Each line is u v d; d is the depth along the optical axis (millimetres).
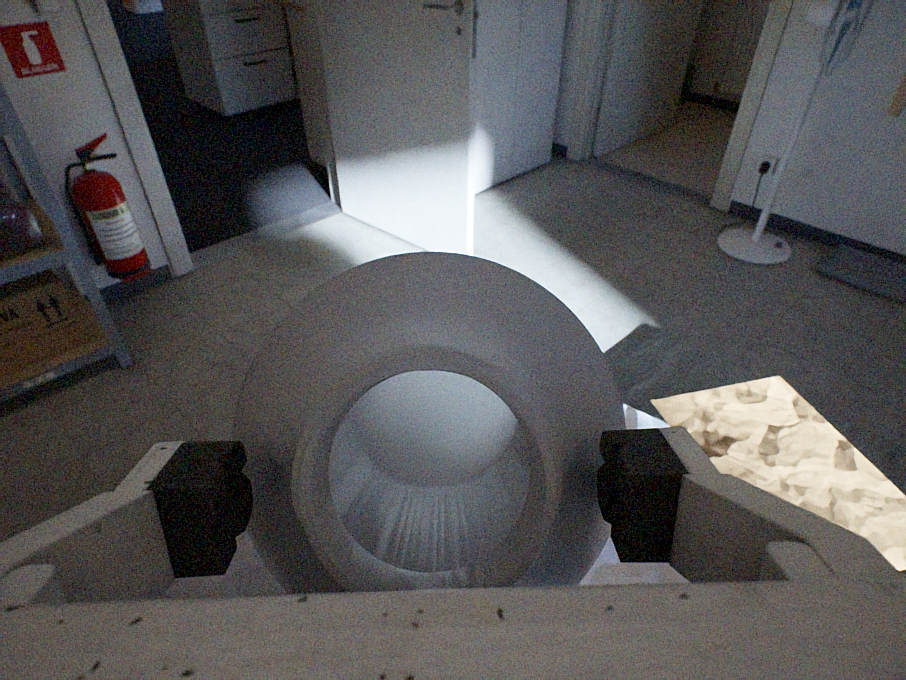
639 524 97
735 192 3070
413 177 2639
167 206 2481
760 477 654
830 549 75
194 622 57
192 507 94
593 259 2766
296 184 3428
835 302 2487
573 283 2606
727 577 89
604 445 108
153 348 2255
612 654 53
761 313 2427
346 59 2564
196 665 53
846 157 2649
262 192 3343
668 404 745
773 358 2205
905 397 2043
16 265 1778
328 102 2841
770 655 52
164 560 96
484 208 3185
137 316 2416
